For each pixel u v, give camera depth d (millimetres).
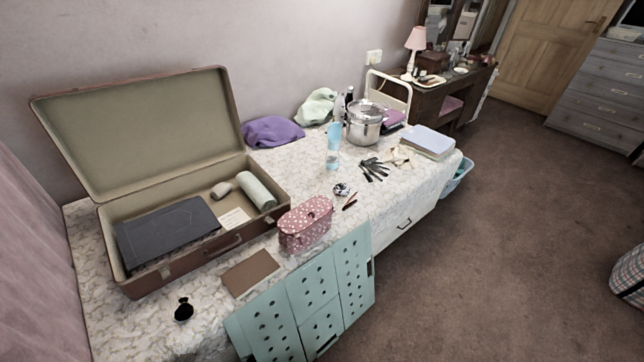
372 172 1444
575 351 1349
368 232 1234
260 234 1089
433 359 1290
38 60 929
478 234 1888
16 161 949
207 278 948
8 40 865
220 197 1216
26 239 744
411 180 1415
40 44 913
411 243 1799
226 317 869
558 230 1956
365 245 1251
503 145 2811
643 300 1487
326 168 1455
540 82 3305
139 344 783
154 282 876
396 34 2061
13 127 975
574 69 3021
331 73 1838
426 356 1298
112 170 1054
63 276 852
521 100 3516
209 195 1244
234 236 992
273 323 1007
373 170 1453
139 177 1123
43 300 682
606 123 2770
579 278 1665
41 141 1046
